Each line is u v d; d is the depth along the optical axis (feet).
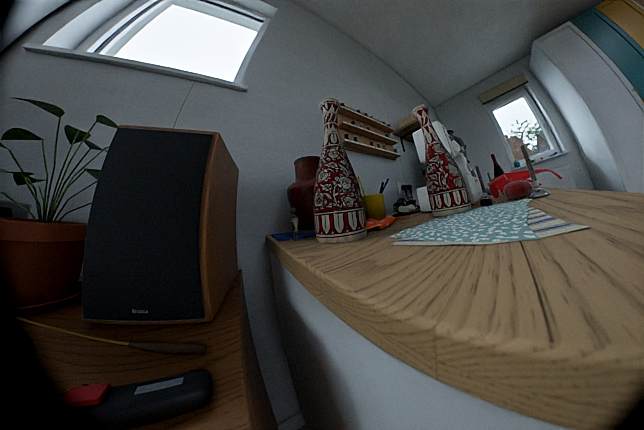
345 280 0.274
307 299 0.447
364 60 4.333
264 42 1.988
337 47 3.517
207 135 0.541
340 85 2.933
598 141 1.965
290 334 0.652
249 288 1.003
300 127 1.977
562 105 3.277
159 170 0.385
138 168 0.332
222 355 0.209
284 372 0.782
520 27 3.318
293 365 0.642
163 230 0.339
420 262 0.302
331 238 0.696
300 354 0.513
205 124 1.186
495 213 0.546
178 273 0.321
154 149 0.387
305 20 3.047
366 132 2.639
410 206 1.932
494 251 0.232
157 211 0.345
